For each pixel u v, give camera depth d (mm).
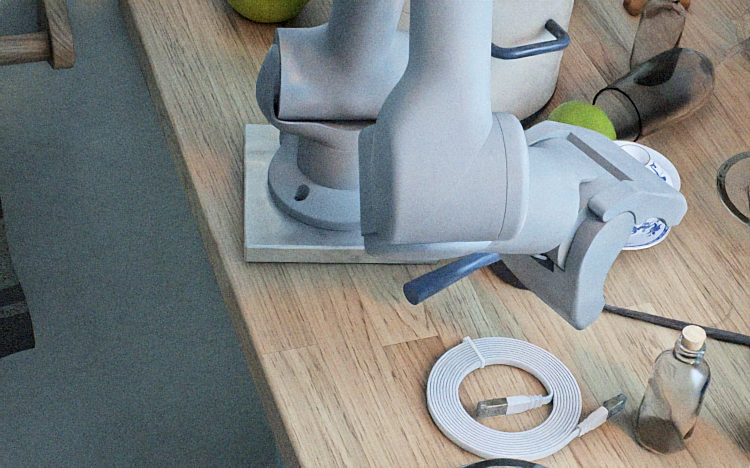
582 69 1316
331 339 1015
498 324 1056
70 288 1522
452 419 972
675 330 1086
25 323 1410
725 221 1192
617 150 968
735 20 1427
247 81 1214
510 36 1150
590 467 972
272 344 1001
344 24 956
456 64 705
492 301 1073
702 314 1104
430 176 698
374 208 729
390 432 962
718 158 1254
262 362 988
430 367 1013
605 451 985
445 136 704
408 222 704
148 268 1551
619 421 1007
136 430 1709
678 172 1137
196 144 1142
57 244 1476
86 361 1601
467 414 978
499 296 1078
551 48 1132
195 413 1733
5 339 1420
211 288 1610
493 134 717
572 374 1033
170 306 1601
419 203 699
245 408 1766
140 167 1458
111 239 1503
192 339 1650
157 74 1200
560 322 1070
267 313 1022
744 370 1067
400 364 1009
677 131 1272
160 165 1467
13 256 1461
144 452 1740
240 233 1077
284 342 1004
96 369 1615
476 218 714
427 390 987
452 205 706
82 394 1631
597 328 1072
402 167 695
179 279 1581
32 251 1467
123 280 1547
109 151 1428
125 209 1485
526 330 1057
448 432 964
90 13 1317
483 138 710
